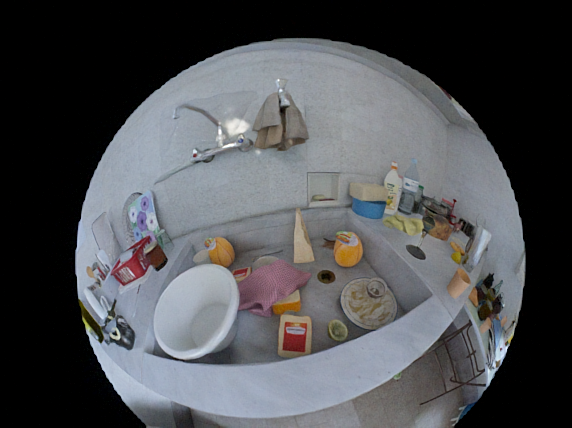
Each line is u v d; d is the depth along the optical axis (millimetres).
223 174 408
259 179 464
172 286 284
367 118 332
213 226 522
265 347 296
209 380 131
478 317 221
